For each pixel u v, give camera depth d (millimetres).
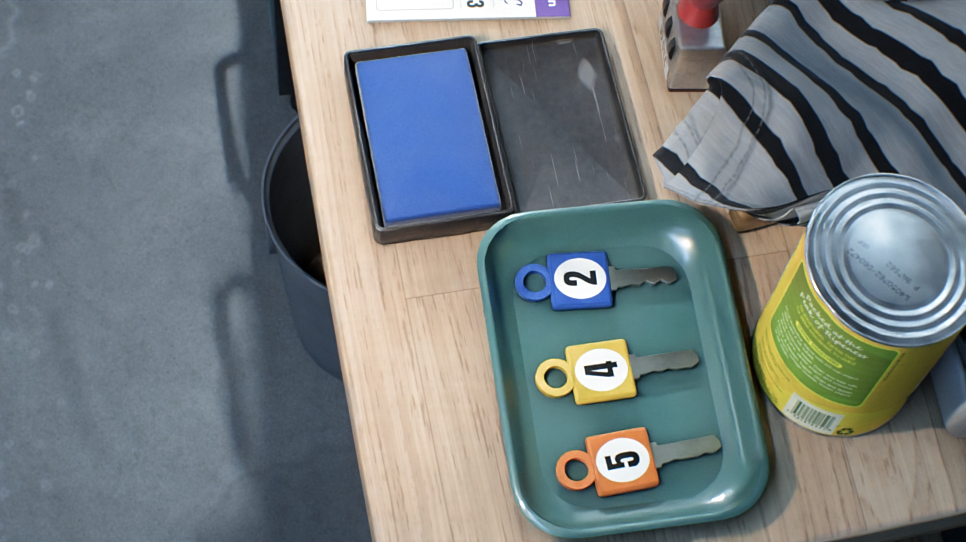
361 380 725
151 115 1781
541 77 794
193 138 1773
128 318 1679
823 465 723
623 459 709
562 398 724
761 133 710
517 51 799
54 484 1598
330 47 796
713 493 709
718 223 771
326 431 1644
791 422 731
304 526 1601
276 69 1816
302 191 1597
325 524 1603
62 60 1803
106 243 1713
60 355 1656
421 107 769
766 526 710
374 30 802
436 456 713
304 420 1647
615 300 746
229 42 1827
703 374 733
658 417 723
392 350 732
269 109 1794
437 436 717
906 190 669
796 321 675
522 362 730
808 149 717
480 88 782
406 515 701
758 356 731
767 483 718
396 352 732
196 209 1737
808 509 714
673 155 710
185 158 1762
